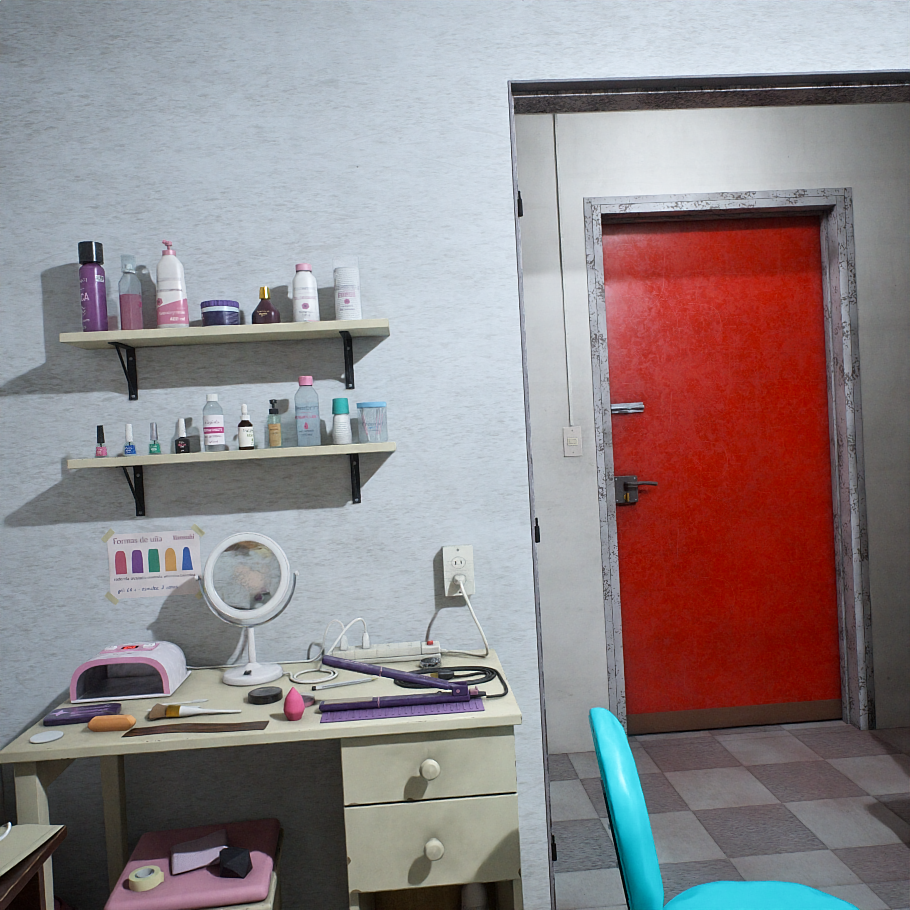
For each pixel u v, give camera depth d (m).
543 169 3.119
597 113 3.129
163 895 1.469
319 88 1.911
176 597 1.909
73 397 1.888
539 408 3.132
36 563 1.889
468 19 1.930
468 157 1.934
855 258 3.197
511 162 1.941
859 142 3.192
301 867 1.935
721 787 2.788
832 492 3.311
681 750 3.123
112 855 1.837
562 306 3.131
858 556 3.211
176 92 1.892
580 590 3.151
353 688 1.678
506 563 1.954
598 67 1.950
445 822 1.485
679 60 1.961
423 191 1.929
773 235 3.289
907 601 3.230
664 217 3.221
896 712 3.234
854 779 2.794
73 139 1.880
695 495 3.285
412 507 1.938
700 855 2.358
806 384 3.306
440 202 1.932
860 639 3.217
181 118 1.894
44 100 1.875
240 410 1.911
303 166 1.912
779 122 3.172
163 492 1.903
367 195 1.922
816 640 3.324
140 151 1.889
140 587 1.903
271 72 1.904
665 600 3.284
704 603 3.294
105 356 1.891
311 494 1.924
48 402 1.885
